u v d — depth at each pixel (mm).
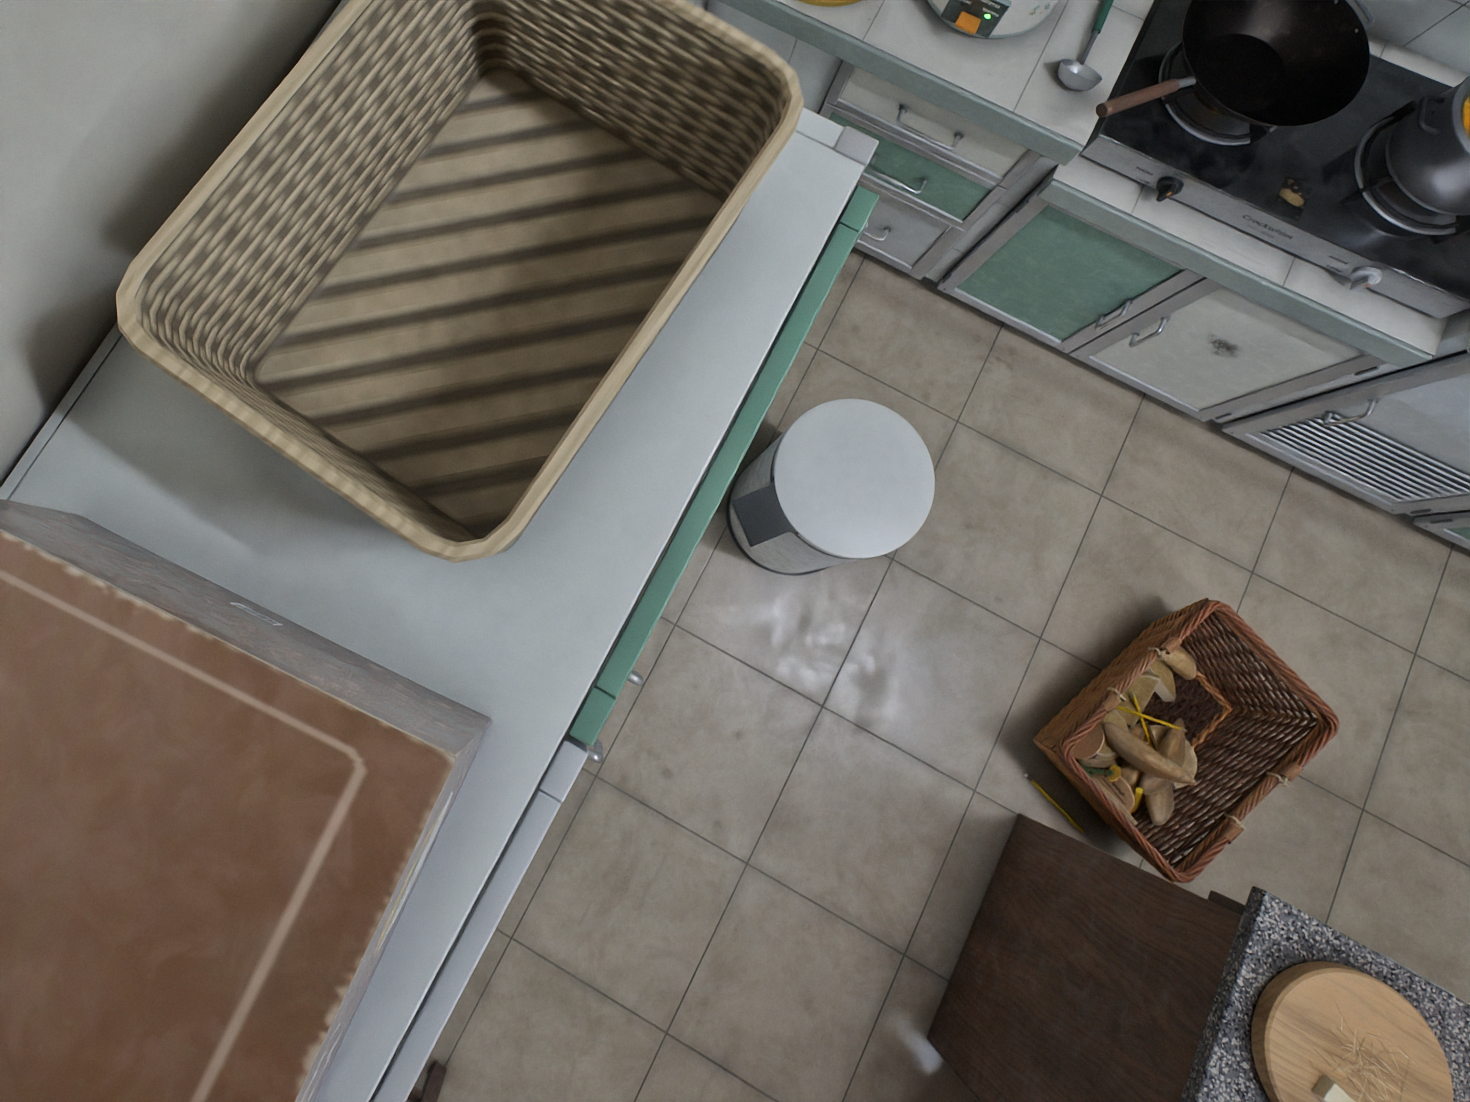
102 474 602
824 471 1731
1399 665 2232
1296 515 2314
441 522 554
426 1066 2036
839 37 1699
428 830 443
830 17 1704
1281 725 2057
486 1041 2047
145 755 411
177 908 397
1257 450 2351
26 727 414
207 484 601
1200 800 2036
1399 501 2196
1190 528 2306
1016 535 2303
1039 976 1793
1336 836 2145
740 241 640
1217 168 1666
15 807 406
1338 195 1653
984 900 2103
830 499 1719
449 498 594
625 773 2176
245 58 626
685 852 2136
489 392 610
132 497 599
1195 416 2296
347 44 517
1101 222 1788
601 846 2139
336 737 413
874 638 2246
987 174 1871
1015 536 2302
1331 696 2215
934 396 2384
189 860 402
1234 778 2021
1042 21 1703
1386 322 1695
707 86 550
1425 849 2140
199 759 411
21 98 476
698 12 505
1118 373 2299
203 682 419
